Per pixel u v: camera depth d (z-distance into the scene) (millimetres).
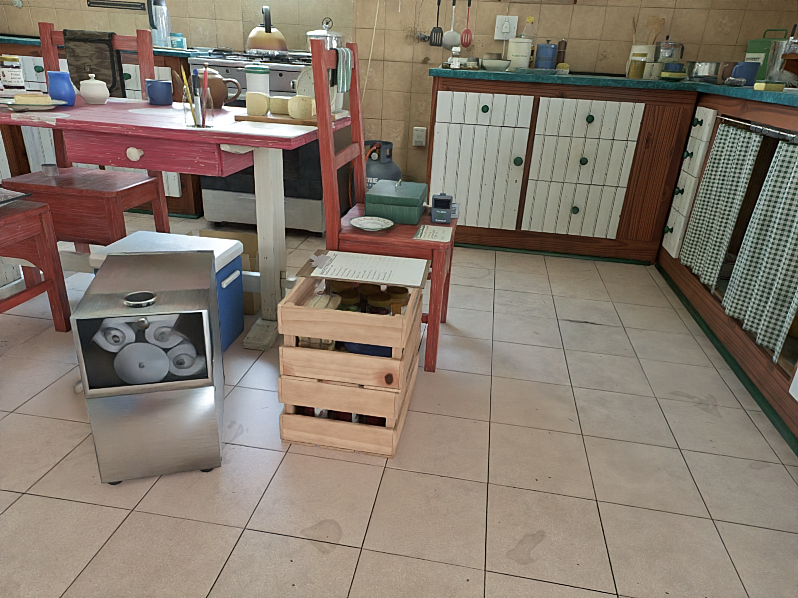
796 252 1699
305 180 2969
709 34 3060
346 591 1099
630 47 3140
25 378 1716
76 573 1110
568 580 1151
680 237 2675
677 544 1256
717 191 2297
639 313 2412
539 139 2837
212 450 1351
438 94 2832
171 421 1292
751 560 1229
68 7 3554
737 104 2264
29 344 1902
